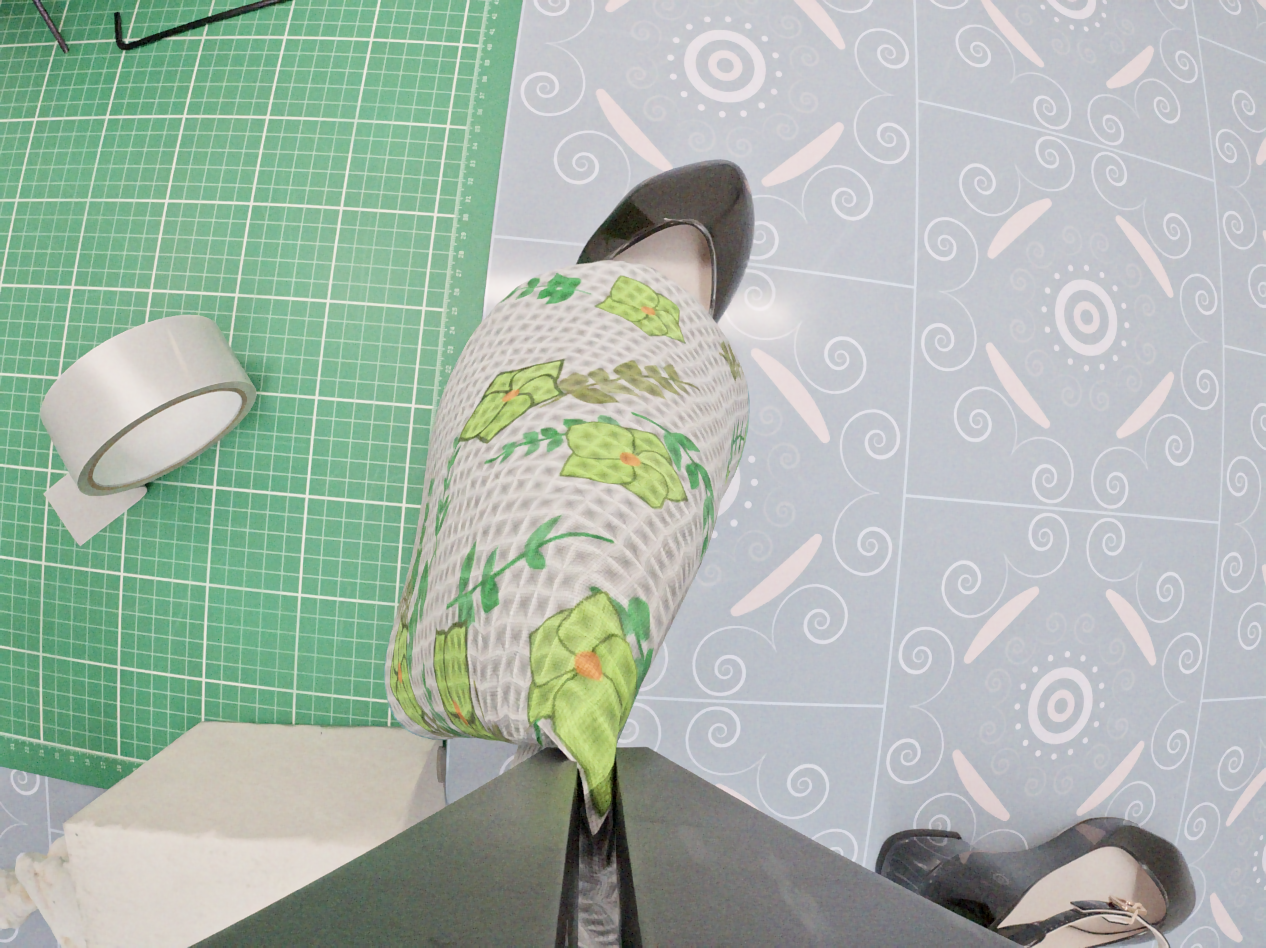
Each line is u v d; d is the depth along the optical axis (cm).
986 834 41.0
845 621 40.5
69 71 36.8
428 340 38.5
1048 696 41.5
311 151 38.2
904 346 41.2
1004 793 41.1
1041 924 30.1
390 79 38.6
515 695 13.0
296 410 37.8
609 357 23.3
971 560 41.3
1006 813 41.1
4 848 35.5
